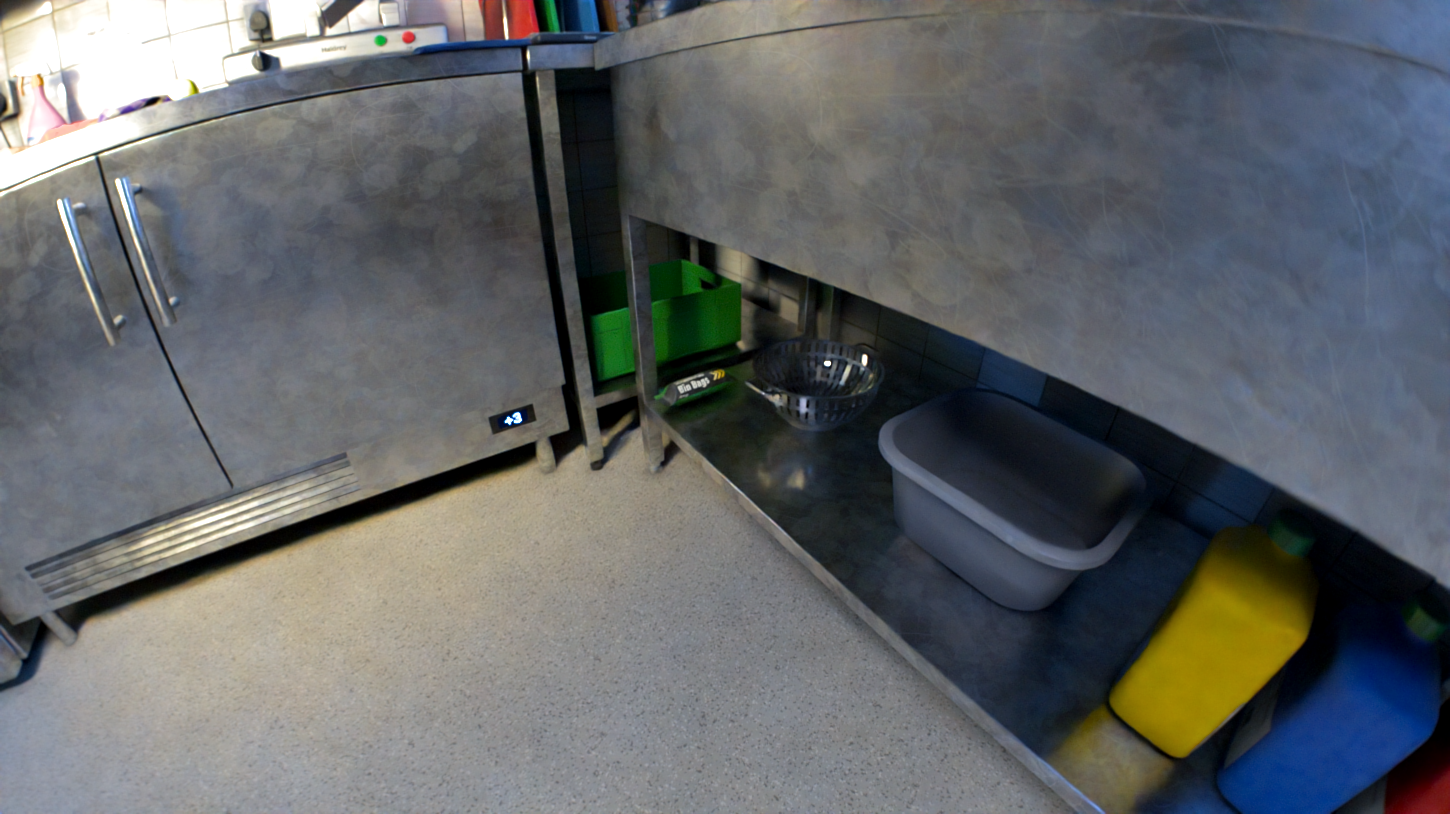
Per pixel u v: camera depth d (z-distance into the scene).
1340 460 0.206
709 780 0.652
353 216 0.719
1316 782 0.301
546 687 0.770
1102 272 0.305
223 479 0.743
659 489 1.195
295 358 0.751
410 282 0.816
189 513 0.759
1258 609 0.358
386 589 0.921
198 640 0.760
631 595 0.935
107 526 0.628
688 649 0.838
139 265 0.547
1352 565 0.543
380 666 0.776
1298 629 0.332
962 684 0.566
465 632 0.851
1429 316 0.151
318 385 0.791
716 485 1.206
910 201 0.416
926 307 0.439
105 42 0.675
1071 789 0.445
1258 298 0.229
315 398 0.796
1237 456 0.260
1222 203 0.230
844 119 0.443
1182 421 0.286
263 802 0.545
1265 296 0.225
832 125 0.456
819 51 0.436
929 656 0.602
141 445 0.634
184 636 0.761
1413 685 0.244
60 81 0.640
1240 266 0.232
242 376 0.708
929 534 0.728
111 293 0.533
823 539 0.781
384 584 0.931
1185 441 0.761
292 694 0.706
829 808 0.615
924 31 0.347
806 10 0.422
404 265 0.798
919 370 1.236
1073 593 0.668
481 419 1.052
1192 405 0.278
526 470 1.253
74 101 0.685
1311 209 0.190
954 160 0.370
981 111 0.337
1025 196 0.333
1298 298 0.209
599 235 1.685
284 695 0.702
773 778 0.654
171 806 0.495
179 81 0.603
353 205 0.712
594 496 1.173
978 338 0.405
